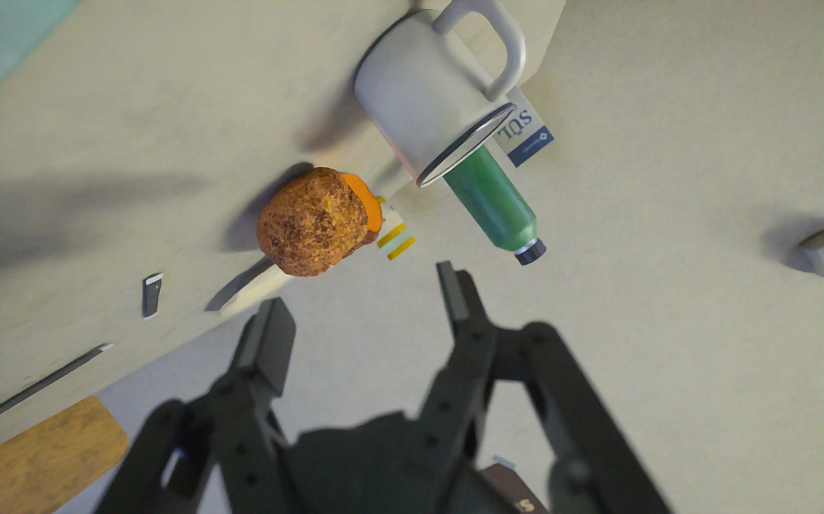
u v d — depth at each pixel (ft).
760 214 2.118
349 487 0.272
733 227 2.165
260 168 0.804
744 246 2.178
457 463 0.274
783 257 2.149
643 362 2.492
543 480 2.913
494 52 1.230
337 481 0.277
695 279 2.285
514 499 3.015
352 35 0.606
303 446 0.305
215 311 1.879
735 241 2.182
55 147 0.411
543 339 0.343
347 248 0.971
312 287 2.922
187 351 3.407
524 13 1.091
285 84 0.599
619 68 2.085
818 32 1.858
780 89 1.950
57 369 1.044
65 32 0.319
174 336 1.733
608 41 2.064
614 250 2.346
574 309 2.502
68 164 0.444
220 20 0.413
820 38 1.862
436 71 0.658
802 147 1.994
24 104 0.348
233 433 0.305
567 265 2.436
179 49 0.409
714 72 1.994
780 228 2.114
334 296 2.898
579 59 2.117
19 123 0.361
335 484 0.276
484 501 0.250
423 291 2.717
